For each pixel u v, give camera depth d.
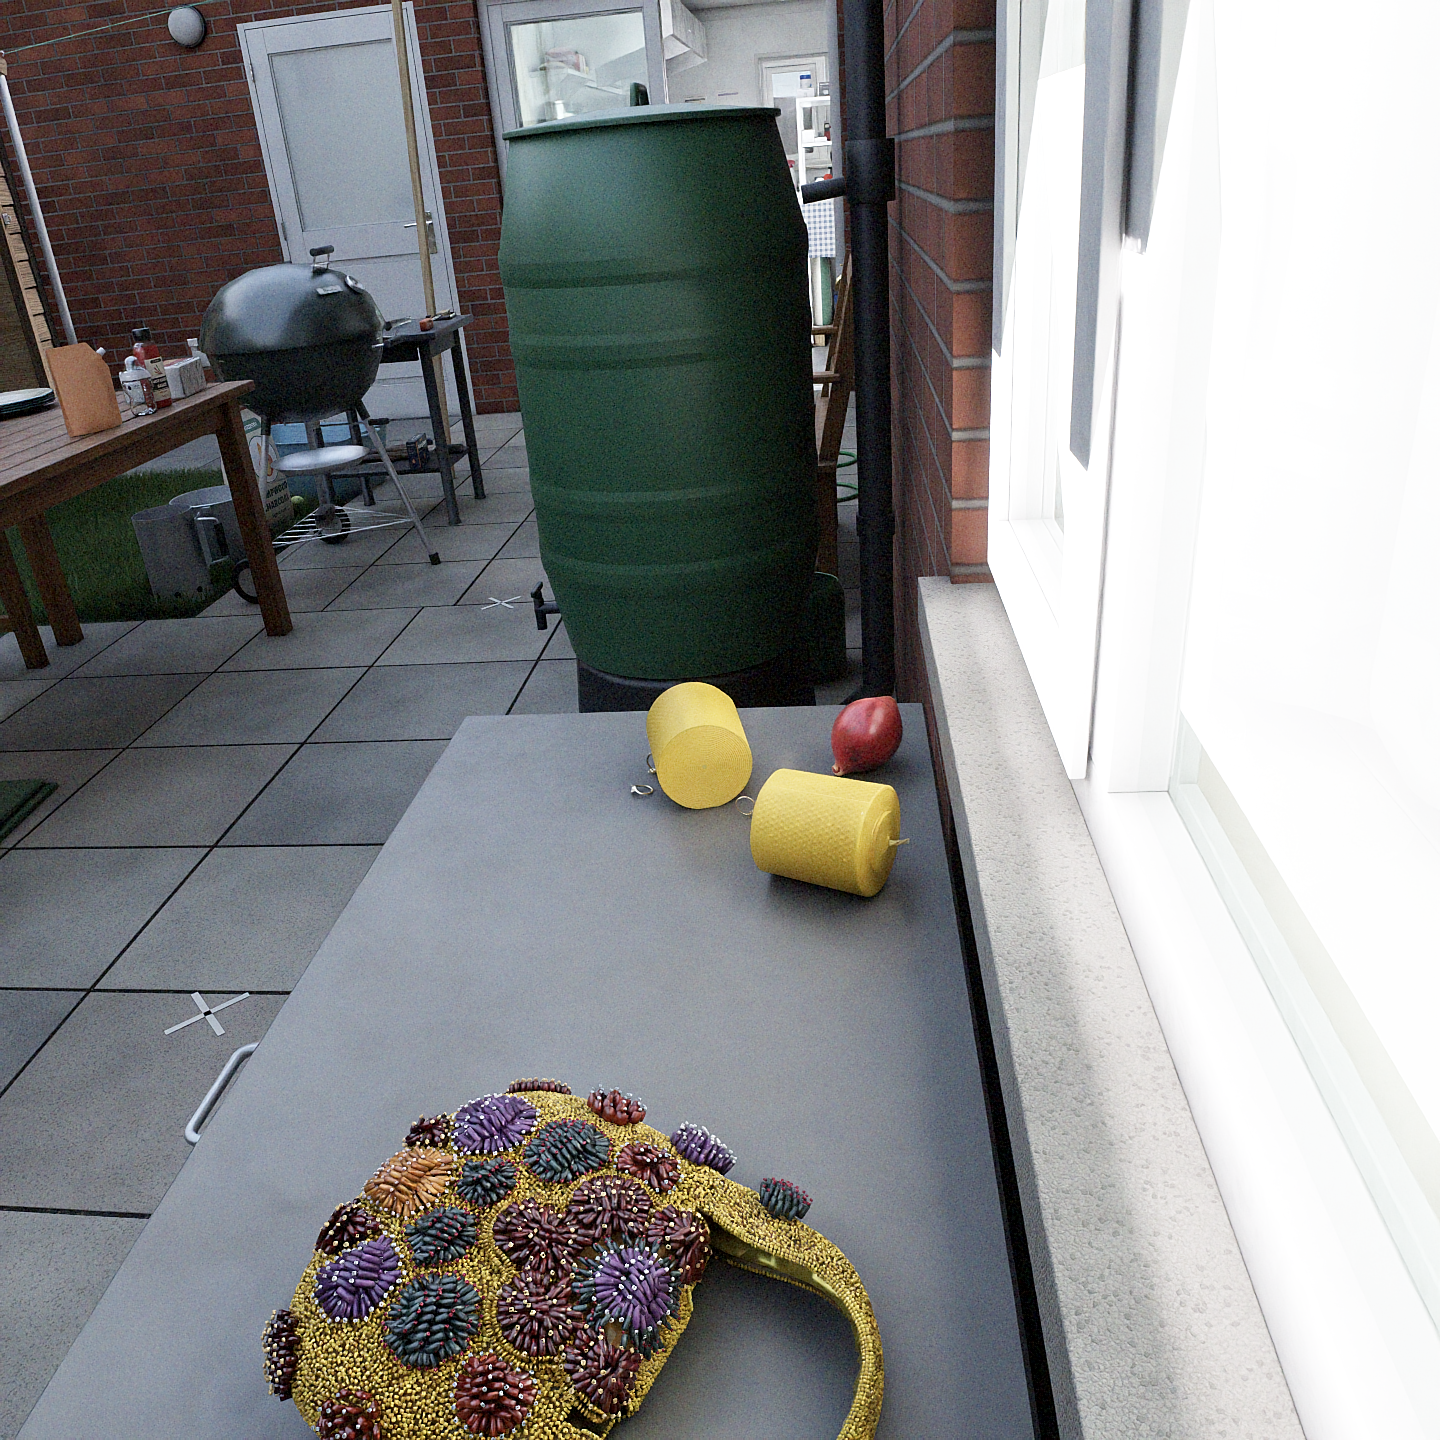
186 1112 1.659
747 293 1.878
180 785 2.610
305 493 4.956
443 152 5.856
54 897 2.218
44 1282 1.400
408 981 0.938
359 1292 0.580
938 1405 0.583
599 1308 0.571
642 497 1.980
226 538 4.089
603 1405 0.544
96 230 6.179
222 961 1.990
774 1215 0.651
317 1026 0.895
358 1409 0.538
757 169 1.852
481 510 4.567
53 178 6.073
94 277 6.296
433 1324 0.560
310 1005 0.919
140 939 2.068
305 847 2.319
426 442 4.443
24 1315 1.357
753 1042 0.842
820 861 0.962
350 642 3.352
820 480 3.032
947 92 1.124
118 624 3.679
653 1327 0.582
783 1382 0.602
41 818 2.518
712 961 0.932
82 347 2.603
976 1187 0.708
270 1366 0.573
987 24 1.043
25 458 2.437
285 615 3.453
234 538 4.108
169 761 2.729
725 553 2.038
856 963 0.915
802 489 2.111
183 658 3.348
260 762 2.685
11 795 2.577
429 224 6.003
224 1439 0.593
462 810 1.186
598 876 1.056
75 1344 0.649
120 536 4.572
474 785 1.233
